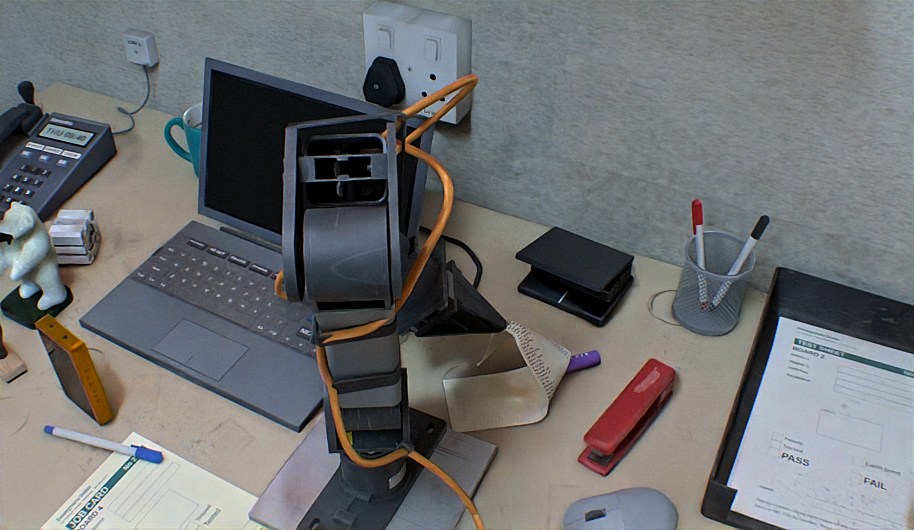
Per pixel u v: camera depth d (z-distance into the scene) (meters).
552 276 1.147
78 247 1.176
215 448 0.979
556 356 1.036
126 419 1.007
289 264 0.610
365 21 1.148
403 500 0.916
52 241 1.170
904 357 1.061
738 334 1.102
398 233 0.614
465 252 1.218
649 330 1.109
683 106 1.065
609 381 1.049
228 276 1.164
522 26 1.099
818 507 0.908
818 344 1.080
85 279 1.181
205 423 1.004
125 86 1.510
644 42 1.038
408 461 0.932
